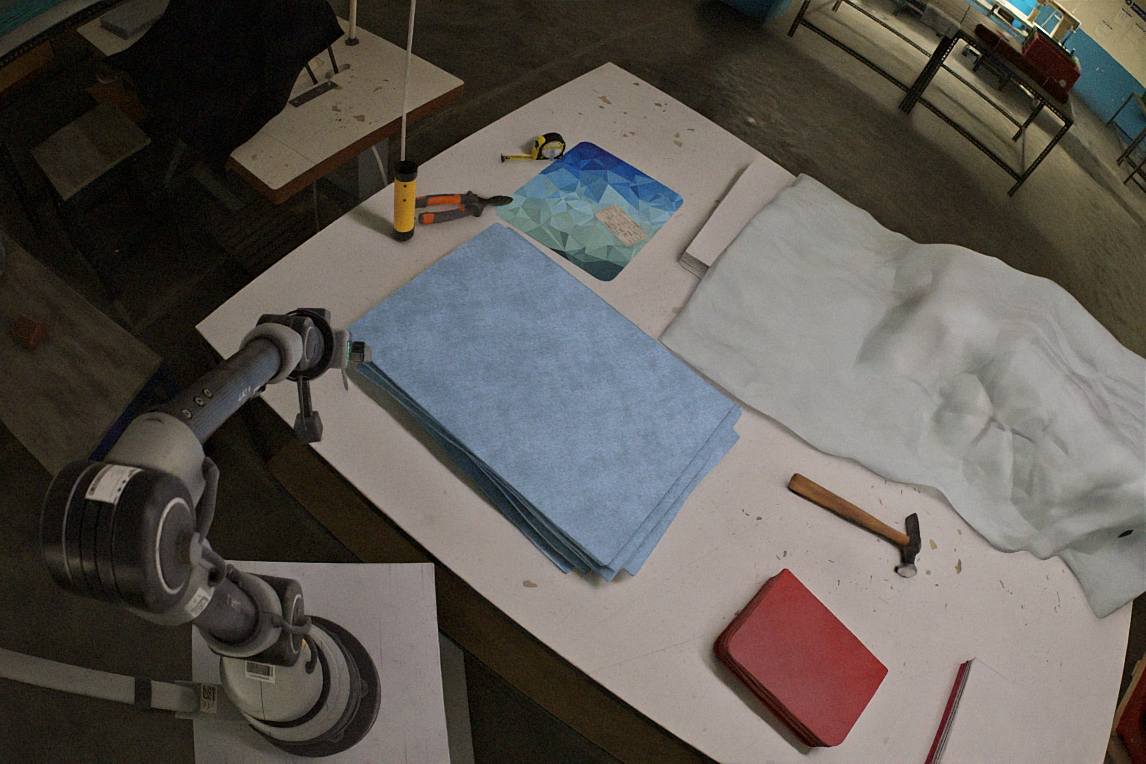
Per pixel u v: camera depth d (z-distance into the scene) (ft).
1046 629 3.216
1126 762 5.313
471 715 4.511
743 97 10.000
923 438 3.545
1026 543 3.352
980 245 9.857
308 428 1.877
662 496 2.867
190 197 6.257
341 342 1.977
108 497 0.669
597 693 4.227
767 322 3.648
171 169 5.895
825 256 4.080
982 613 3.165
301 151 3.651
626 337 3.270
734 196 4.182
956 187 10.730
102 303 5.325
